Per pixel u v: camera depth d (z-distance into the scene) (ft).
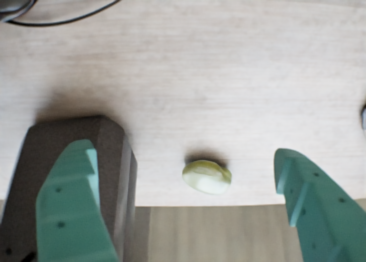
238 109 0.564
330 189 0.275
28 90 0.530
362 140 0.618
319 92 0.541
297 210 0.297
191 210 2.383
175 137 0.605
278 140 0.613
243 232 2.272
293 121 0.583
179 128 0.590
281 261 2.125
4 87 0.525
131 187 0.557
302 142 0.618
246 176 0.679
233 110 0.565
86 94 0.539
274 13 0.450
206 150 0.627
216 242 2.217
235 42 0.481
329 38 0.474
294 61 0.502
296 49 0.488
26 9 0.424
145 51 0.490
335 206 0.258
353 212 0.253
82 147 0.302
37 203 0.244
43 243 0.210
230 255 2.178
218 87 0.534
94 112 0.564
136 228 2.700
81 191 0.253
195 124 0.585
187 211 2.378
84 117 0.571
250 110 0.565
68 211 0.235
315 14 0.449
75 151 0.295
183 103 0.554
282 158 0.319
